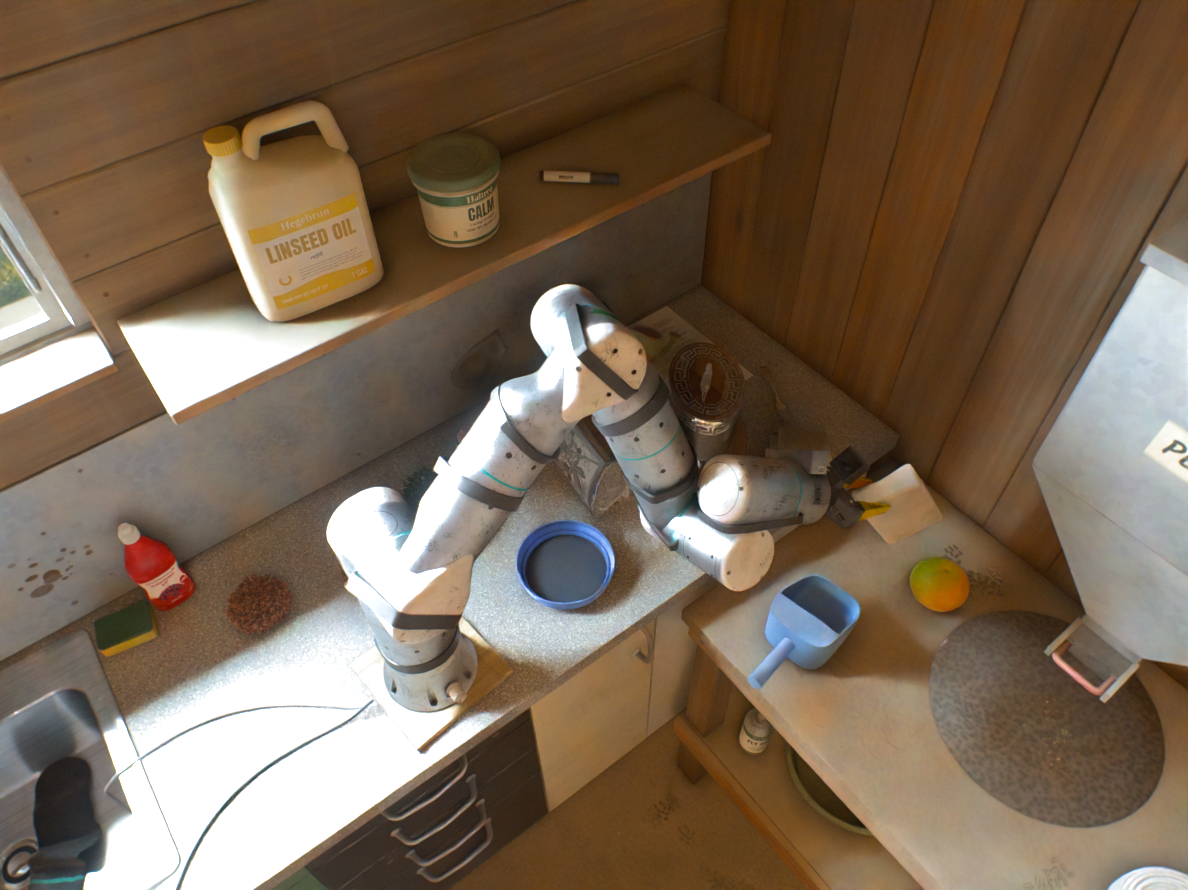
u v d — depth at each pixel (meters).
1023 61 1.203
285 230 1.131
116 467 1.400
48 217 1.107
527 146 1.523
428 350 1.679
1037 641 1.549
